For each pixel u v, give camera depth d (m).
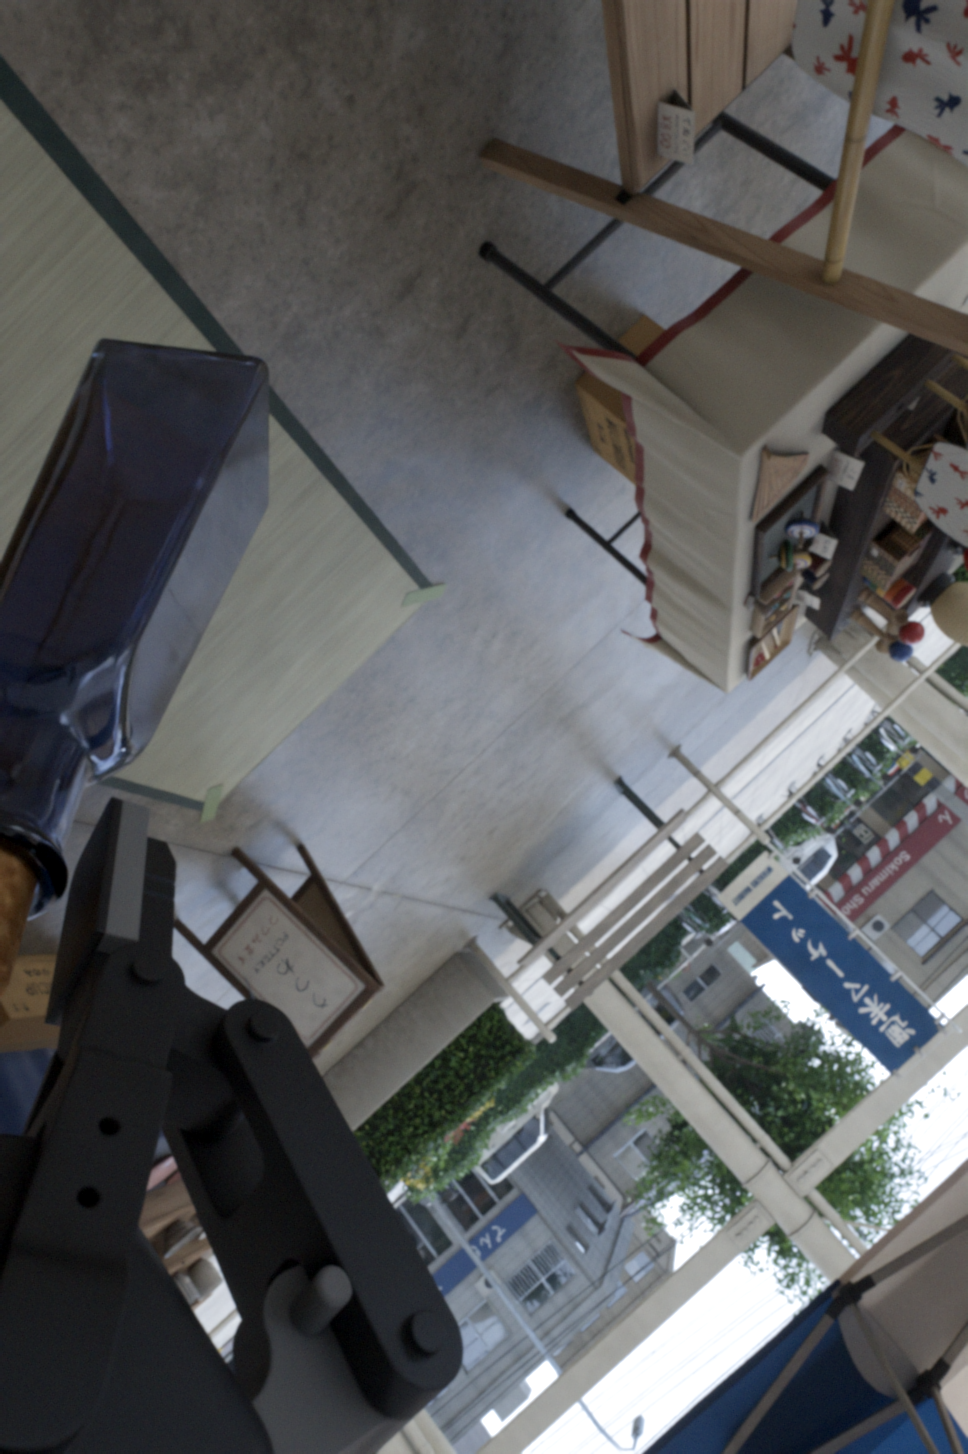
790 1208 5.659
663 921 5.718
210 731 2.173
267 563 1.863
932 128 1.010
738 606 1.882
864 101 0.989
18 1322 0.080
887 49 0.993
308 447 1.695
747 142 1.543
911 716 6.536
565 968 5.761
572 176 1.409
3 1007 2.137
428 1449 5.942
